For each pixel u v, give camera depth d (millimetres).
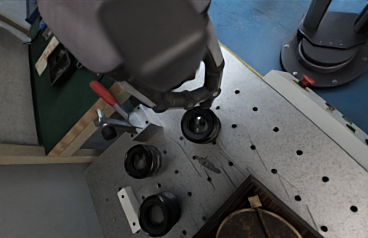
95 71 85
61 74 393
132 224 286
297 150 229
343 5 918
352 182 194
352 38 734
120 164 358
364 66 773
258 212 144
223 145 275
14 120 388
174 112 332
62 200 397
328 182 205
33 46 600
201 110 253
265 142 249
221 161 270
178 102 143
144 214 252
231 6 1258
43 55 528
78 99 369
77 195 440
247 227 149
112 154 375
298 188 217
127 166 286
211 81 143
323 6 691
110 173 364
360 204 185
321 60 786
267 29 1088
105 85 338
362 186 189
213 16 1308
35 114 503
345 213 189
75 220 390
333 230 190
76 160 463
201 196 269
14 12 782
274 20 1082
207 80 145
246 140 261
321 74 850
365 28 690
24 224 302
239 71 295
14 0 860
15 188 331
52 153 380
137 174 274
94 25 65
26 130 399
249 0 1203
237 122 274
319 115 327
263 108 262
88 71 375
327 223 195
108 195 352
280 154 237
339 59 752
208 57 115
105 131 203
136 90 107
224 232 156
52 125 392
